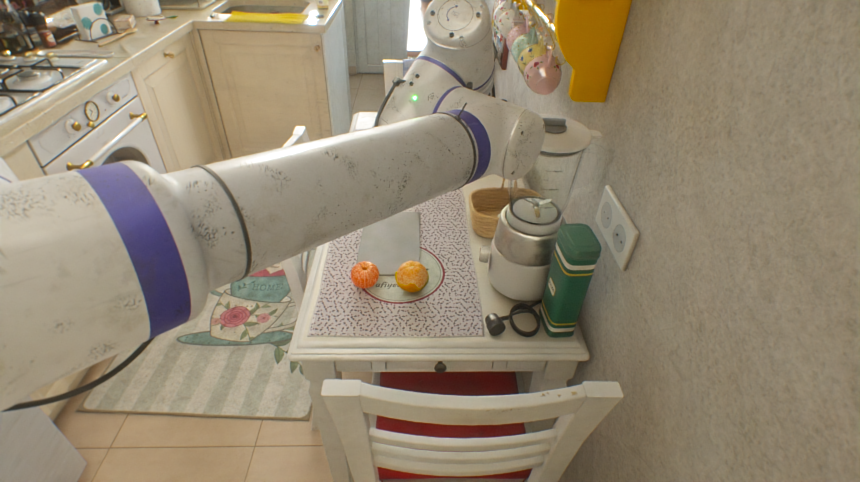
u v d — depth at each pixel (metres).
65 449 1.306
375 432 0.783
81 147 1.577
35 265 0.252
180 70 2.232
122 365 0.413
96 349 0.286
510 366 0.999
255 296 2.035
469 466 0.850
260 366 1.749
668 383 0.683
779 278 0.478
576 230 0.865
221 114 2.611
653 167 0.733
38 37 1.842
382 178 0.448
